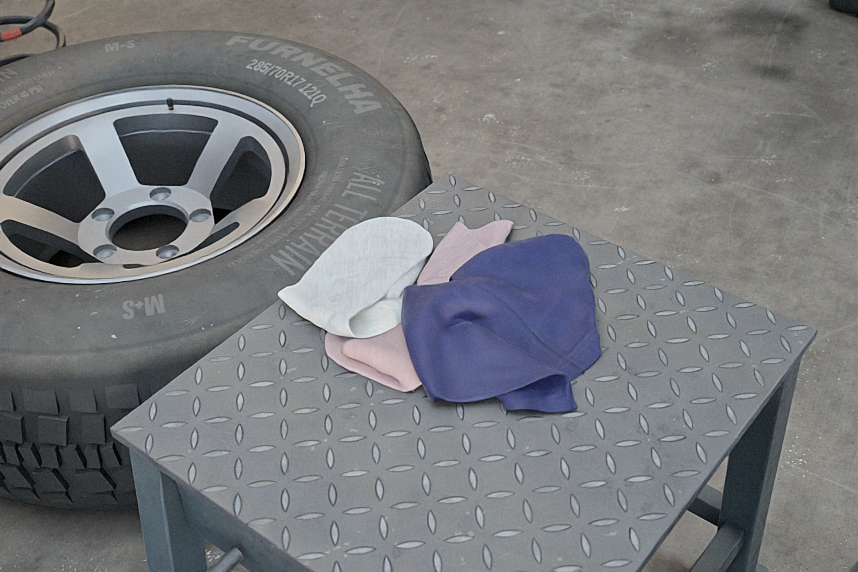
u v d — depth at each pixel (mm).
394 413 906
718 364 937
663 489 837
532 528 813
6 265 1334
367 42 2273
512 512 825
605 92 2091
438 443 879
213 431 897
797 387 1487
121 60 1671
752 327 971
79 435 1230
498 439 881
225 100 1632
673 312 990
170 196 1590
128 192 1599
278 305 1014
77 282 1306
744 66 2150
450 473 855
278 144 1567
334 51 2247
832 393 1477
